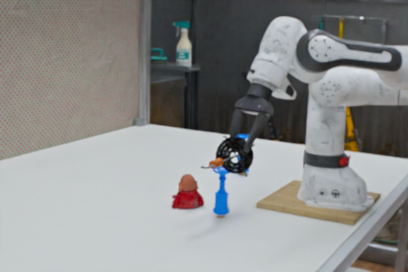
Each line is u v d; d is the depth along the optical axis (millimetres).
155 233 1552
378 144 3974
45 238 1490
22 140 2308
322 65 1410
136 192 1891
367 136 4004
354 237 1557
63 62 2456
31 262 1344
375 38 3876
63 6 2413
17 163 2188
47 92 2397
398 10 3772
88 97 2618
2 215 1639
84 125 2617
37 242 1462
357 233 1585
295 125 4253
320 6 4028
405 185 2036
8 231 1524
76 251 1418
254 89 1497
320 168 1748
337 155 1744
